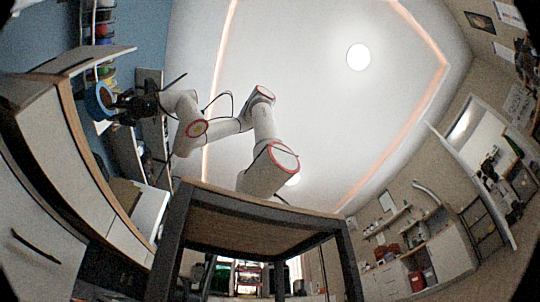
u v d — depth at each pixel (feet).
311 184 10.634
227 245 1.660
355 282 0.847
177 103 1.593
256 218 1.020
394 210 8.396
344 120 7.570
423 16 3.388
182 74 5.498
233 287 8.211
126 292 3.625
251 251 1.791
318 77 6.293
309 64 5.964
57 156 0.568
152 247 2.596
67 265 0.590
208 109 6.677
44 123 0.417
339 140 8.348
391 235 8.295
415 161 8.050
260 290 7.546
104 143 3.001
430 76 5.543
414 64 5.354
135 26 2.734
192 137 1.639
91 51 0.999
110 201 1.290
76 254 0.770
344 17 4.637
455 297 1.372
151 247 2.543
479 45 2.457
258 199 1.095
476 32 2.081
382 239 8.888
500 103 2.288
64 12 0.715
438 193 5.897
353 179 10.473
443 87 5.185
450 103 5.670
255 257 1.815
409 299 4.023
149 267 2.417
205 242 1.637
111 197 1.310
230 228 1.338
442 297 2.017
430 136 7.124
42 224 0.426
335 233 1.234
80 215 0.810
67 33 0.999
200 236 1.517
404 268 5.339
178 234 0.700
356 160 9.312
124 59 2.904
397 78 5.955
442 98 5.583
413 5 3.242
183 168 8.714
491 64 2.388
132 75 3.500
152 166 6.028
